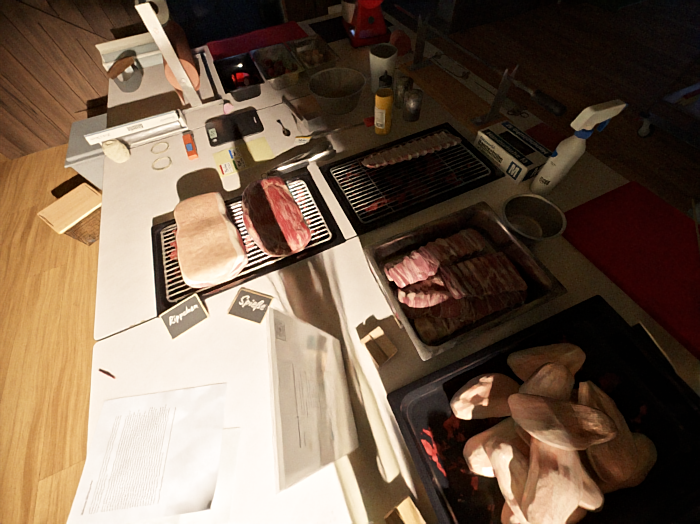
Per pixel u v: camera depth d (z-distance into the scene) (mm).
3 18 1732
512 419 530
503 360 601
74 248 1785
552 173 761
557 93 2356
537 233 767
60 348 1440
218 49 1464
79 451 1194
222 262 683
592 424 465
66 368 1384
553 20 3083
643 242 712
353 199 844
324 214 836
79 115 2242
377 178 915
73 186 2102
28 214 1973
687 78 2357
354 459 528
